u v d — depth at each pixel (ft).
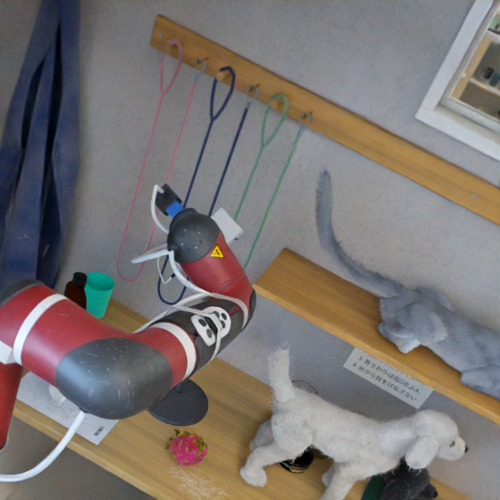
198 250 3.821
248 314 3.817
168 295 6.035
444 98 4.469
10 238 5.847
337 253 4.737
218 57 4.676
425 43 4.208
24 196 5.588
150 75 4.993
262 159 5.017
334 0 4.269
